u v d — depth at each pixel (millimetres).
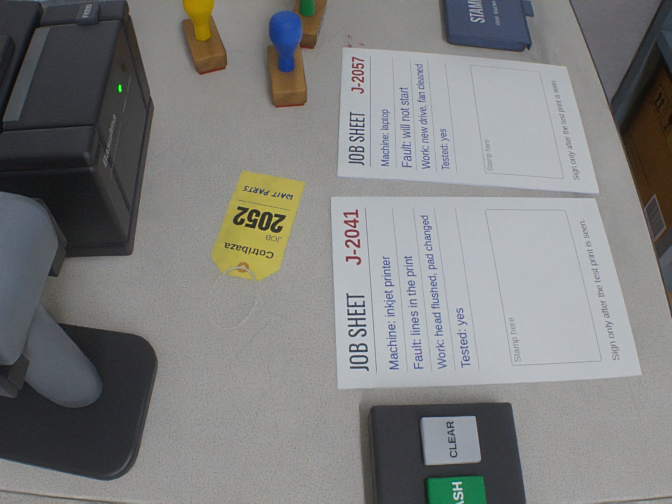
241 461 368
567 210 466
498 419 369
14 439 356
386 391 393
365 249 444
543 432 380
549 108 521
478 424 366
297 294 427
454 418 359
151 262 436
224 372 397
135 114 439
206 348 405
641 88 1337
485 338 411
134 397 374
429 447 349
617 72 1359
